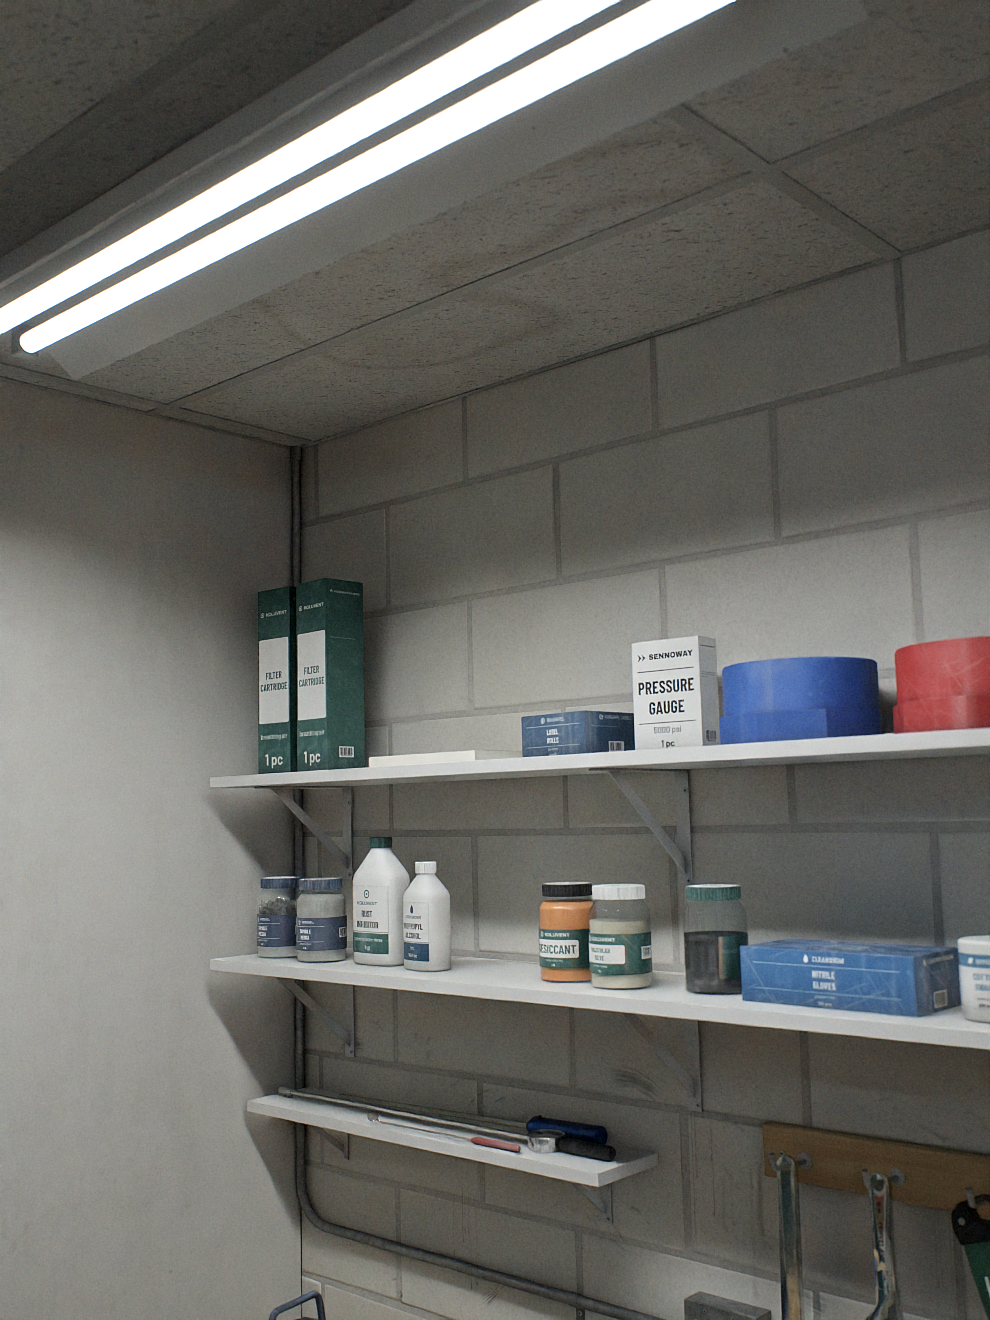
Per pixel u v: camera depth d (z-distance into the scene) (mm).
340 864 2459
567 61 1163
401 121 1318
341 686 2292
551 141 1284
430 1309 2225
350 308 1915
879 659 1757
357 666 2323
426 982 1948
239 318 1943
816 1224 1762
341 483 2534
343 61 1255
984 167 1537
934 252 1744
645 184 1559
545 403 2193
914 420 1747
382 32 1219
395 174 1391
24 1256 2064
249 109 1354
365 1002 2386
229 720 2453
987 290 1691
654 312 1958
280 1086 2394
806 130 1443
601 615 2081
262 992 2449
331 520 2549
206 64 1290
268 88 1335
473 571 2279
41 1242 2087
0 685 2126
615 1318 1950
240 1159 2378
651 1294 1930
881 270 1794
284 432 2518
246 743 2477
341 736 2281
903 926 1709
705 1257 1875
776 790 1849
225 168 1405
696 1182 1892
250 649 2505
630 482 2060
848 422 1813
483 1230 2159
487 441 2277
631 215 1639
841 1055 1754
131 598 2322
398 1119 2186
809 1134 1754
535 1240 2084
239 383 2223
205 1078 2340
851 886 1762
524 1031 2128
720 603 1932
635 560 2043
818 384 1848
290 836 2533
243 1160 2382
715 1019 1610
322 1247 2419
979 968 1446
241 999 2413
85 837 2211
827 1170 1733
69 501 2250
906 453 1752
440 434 2359
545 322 1988
